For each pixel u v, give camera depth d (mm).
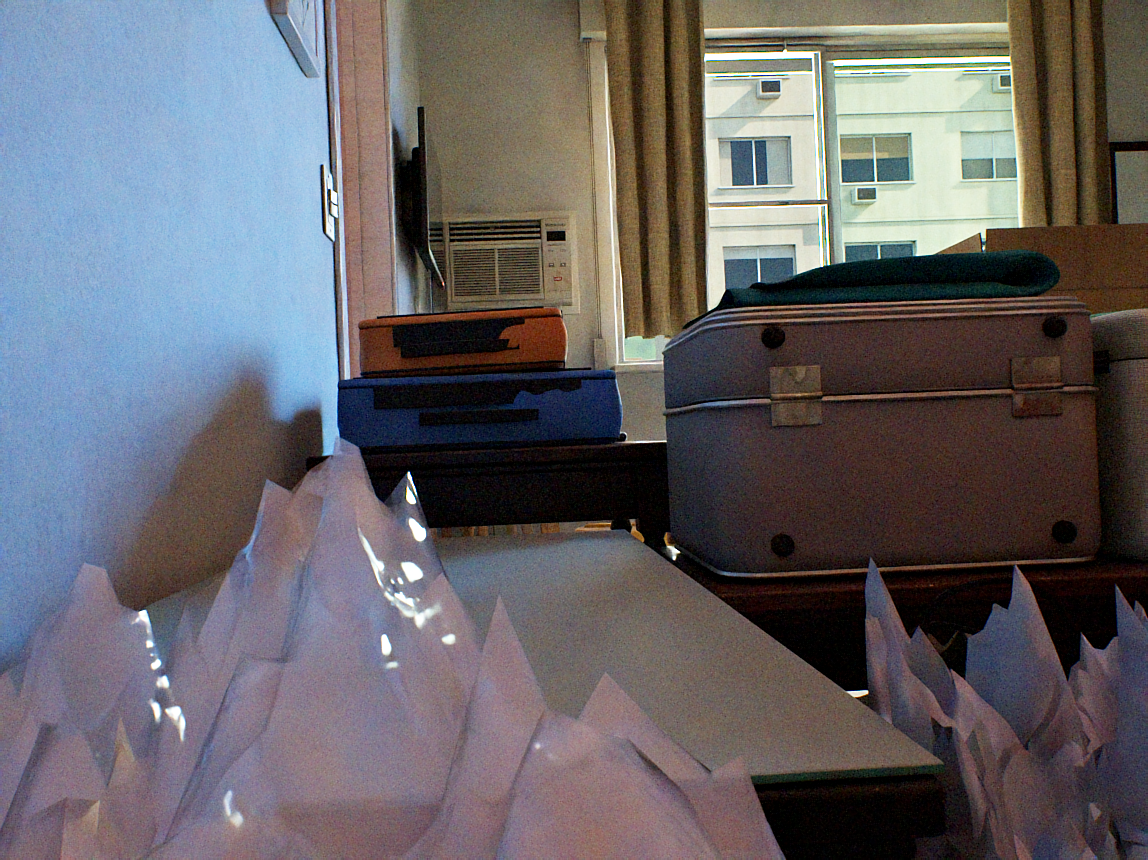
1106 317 1105
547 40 4280
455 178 4253
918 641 524
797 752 376
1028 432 1042
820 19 4229
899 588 991
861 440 1033
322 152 1853
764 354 1029
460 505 1445
